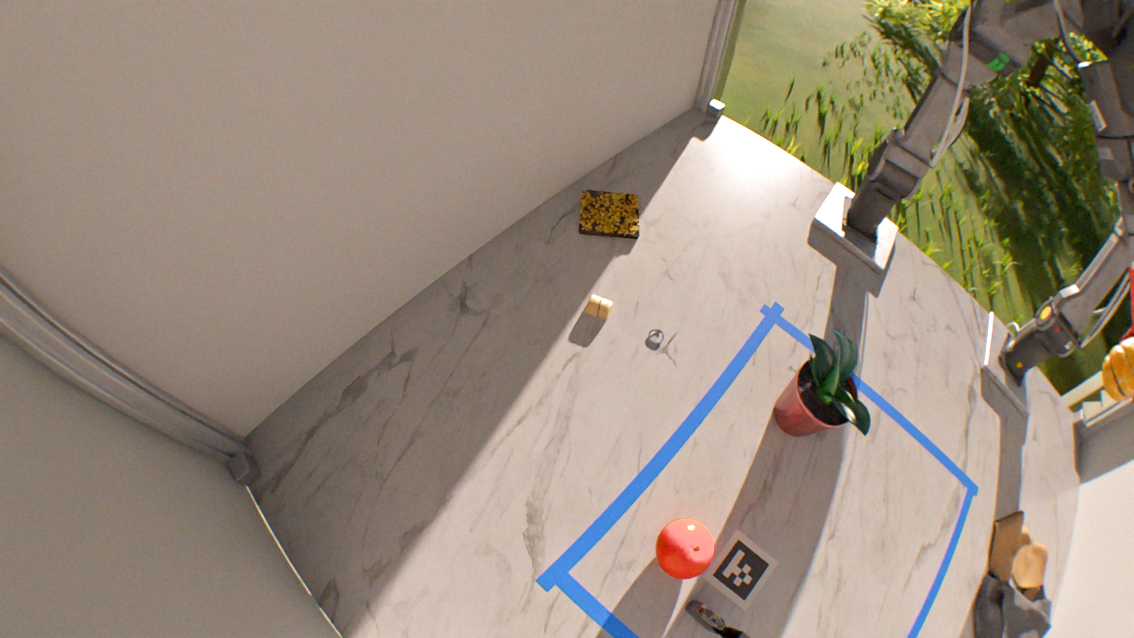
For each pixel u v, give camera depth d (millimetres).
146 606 150
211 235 285
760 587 369
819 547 385
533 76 451
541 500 427
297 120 288
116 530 170
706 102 778
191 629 173
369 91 321
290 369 454
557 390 491
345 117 321
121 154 185
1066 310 343
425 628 354
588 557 396
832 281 576
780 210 653
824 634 332
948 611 313
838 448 444
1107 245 259
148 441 278
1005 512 364
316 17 240
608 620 361
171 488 270
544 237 611
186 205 252
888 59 3313
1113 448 287
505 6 354
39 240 154
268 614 269
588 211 627
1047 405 442
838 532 392
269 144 282
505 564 392
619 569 388
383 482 433
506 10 359
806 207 660
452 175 468
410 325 536
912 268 597
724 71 2054
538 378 499
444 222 510
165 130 204
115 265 222
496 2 344
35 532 97
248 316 365
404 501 423
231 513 342
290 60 249
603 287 566
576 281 571
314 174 334
